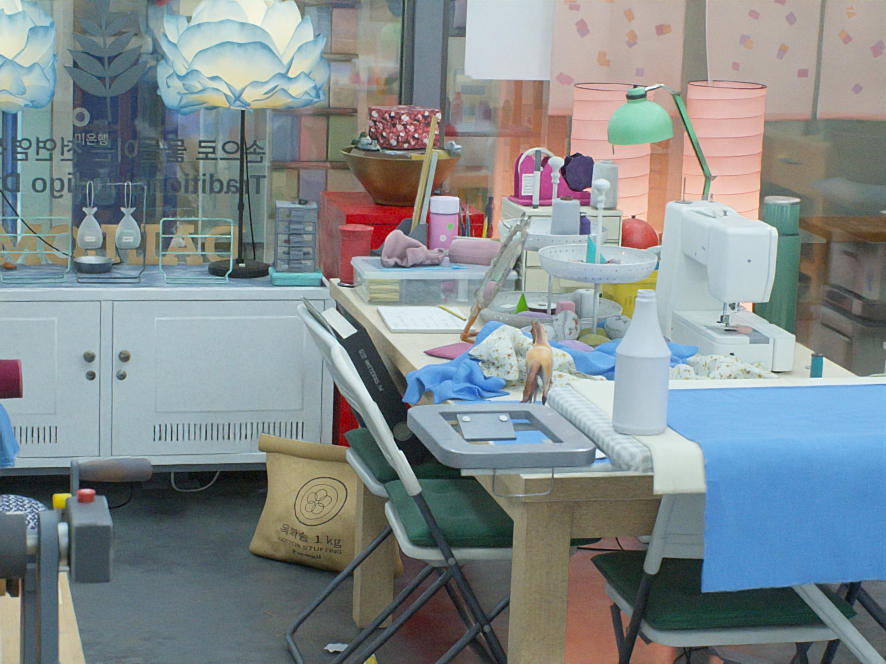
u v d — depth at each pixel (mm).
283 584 5443
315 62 5981
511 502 3847
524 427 3564
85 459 5801
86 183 5775
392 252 5143
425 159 5349
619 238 5276
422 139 5989
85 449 5797
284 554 5591
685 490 3254
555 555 3733
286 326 5848
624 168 5961
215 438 5869
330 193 6170
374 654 4920
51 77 5738
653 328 3327
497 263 4754
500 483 3919
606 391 3619
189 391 5825
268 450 5707
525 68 6357
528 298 5094
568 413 3520
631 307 5023
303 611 5045
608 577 4066
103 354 5756
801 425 3433
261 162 6242
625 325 4591
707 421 3435
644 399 3327
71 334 5728
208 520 5948
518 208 5266
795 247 4762
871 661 3580
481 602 5367
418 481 4544
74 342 5733
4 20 5608
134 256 6086
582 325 4760
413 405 4603
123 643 4989
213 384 5836
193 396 5830
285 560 5597
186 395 5825
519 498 3702
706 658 5041
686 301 4748
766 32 6361
